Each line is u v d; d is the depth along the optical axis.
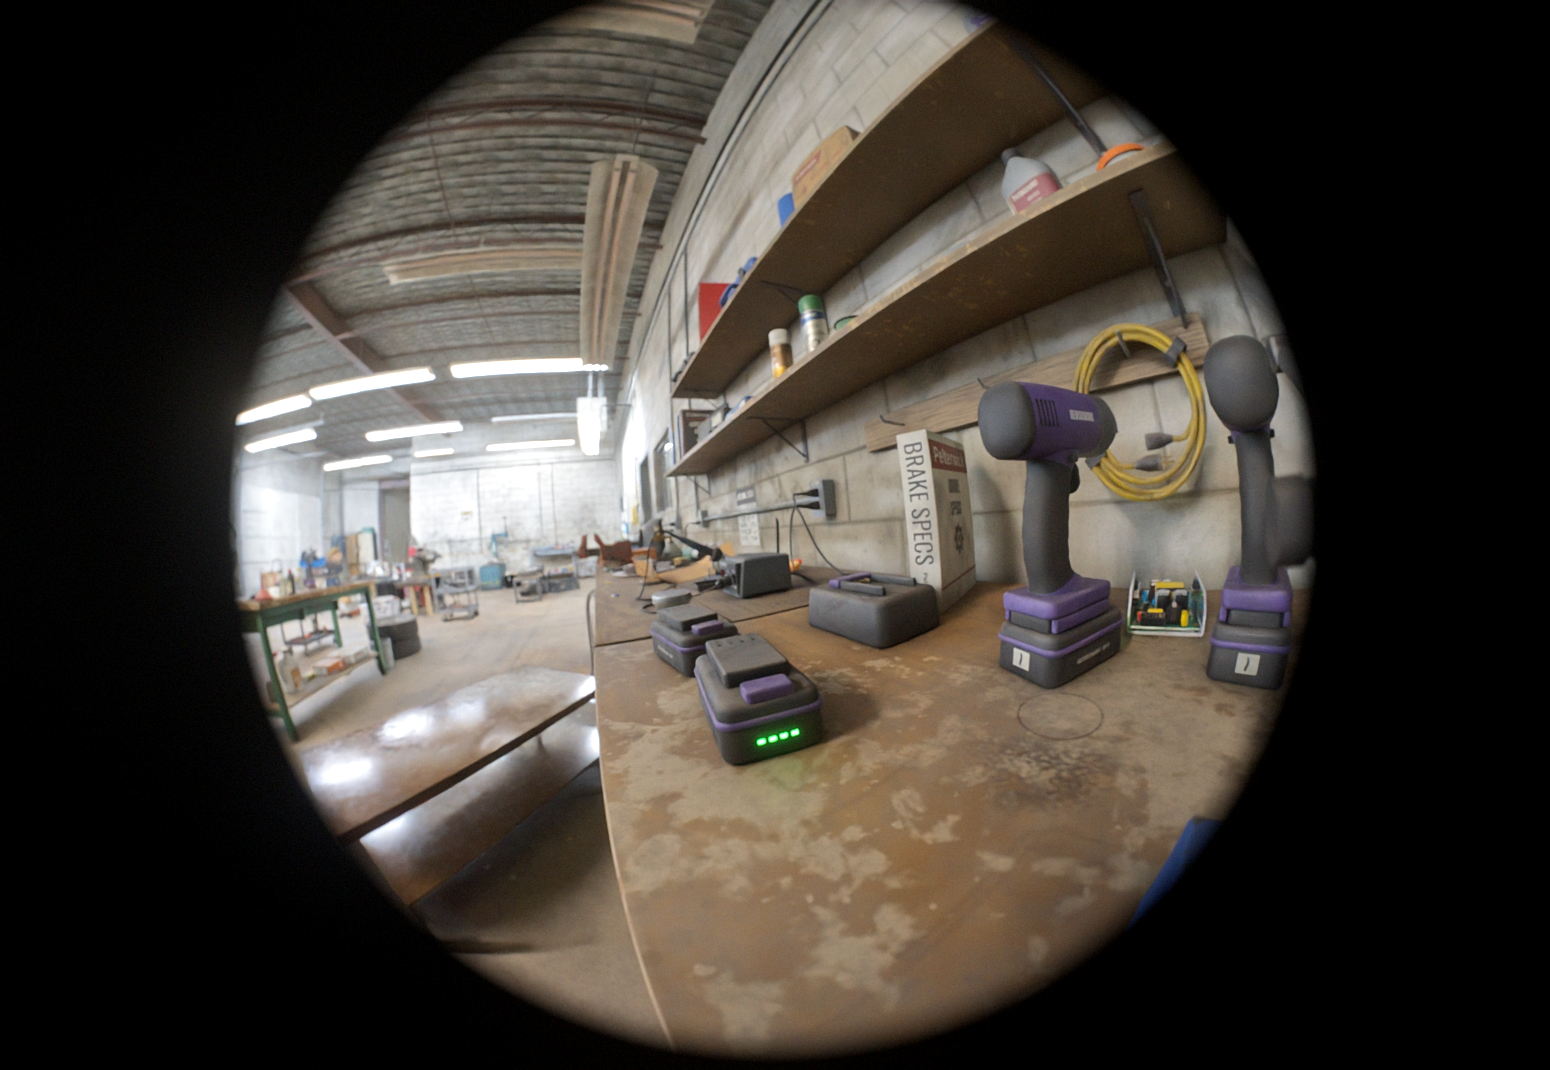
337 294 1.971
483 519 8.040
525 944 0.356
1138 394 0.365
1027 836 0.102
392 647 2.187
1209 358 0.120
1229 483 0.246
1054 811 0.110
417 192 1.542
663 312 3.260
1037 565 0.253
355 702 1.270
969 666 0.308
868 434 0.925
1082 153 0.287
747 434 1.355
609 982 0.321
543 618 4.311
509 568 8.328
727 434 1.321
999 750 0.175
